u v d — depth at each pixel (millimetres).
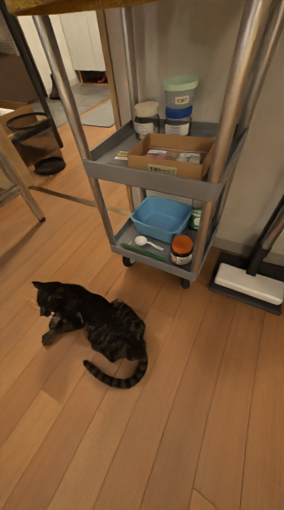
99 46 2522
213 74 461
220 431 493
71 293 599
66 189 1244
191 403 529
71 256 892
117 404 542
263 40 375
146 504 440
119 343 541
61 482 470
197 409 521
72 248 922
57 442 510
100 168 436
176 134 477
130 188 825
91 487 461
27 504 459
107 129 1806
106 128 1823
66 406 551
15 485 477
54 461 491
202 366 579
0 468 496
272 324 634
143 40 478
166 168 384
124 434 505
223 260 788
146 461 474
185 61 467
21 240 988
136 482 458
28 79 2462
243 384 545
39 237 990
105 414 532
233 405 520
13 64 2304
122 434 505
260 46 406
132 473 466
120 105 603
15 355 648
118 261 849
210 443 482
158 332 650
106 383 562
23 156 1598
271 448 472
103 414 532
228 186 581
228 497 436
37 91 1369
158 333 648
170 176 369
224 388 543
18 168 1215
